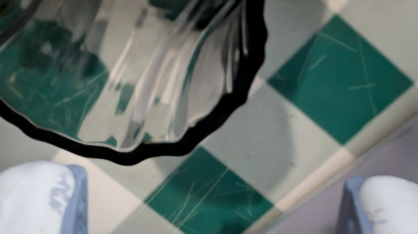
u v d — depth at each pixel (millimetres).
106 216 493
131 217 489
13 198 138
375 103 421
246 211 471
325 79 420
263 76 426
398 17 395
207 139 452
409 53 403
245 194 465
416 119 413
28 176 141
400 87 413
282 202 463
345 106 425
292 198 460
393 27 398
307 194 457
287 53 417
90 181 482
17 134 476
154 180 473
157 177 471
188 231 486
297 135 440
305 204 449
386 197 140
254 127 442
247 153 451
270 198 463
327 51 412
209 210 476
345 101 424
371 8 395
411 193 141
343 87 420
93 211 493
